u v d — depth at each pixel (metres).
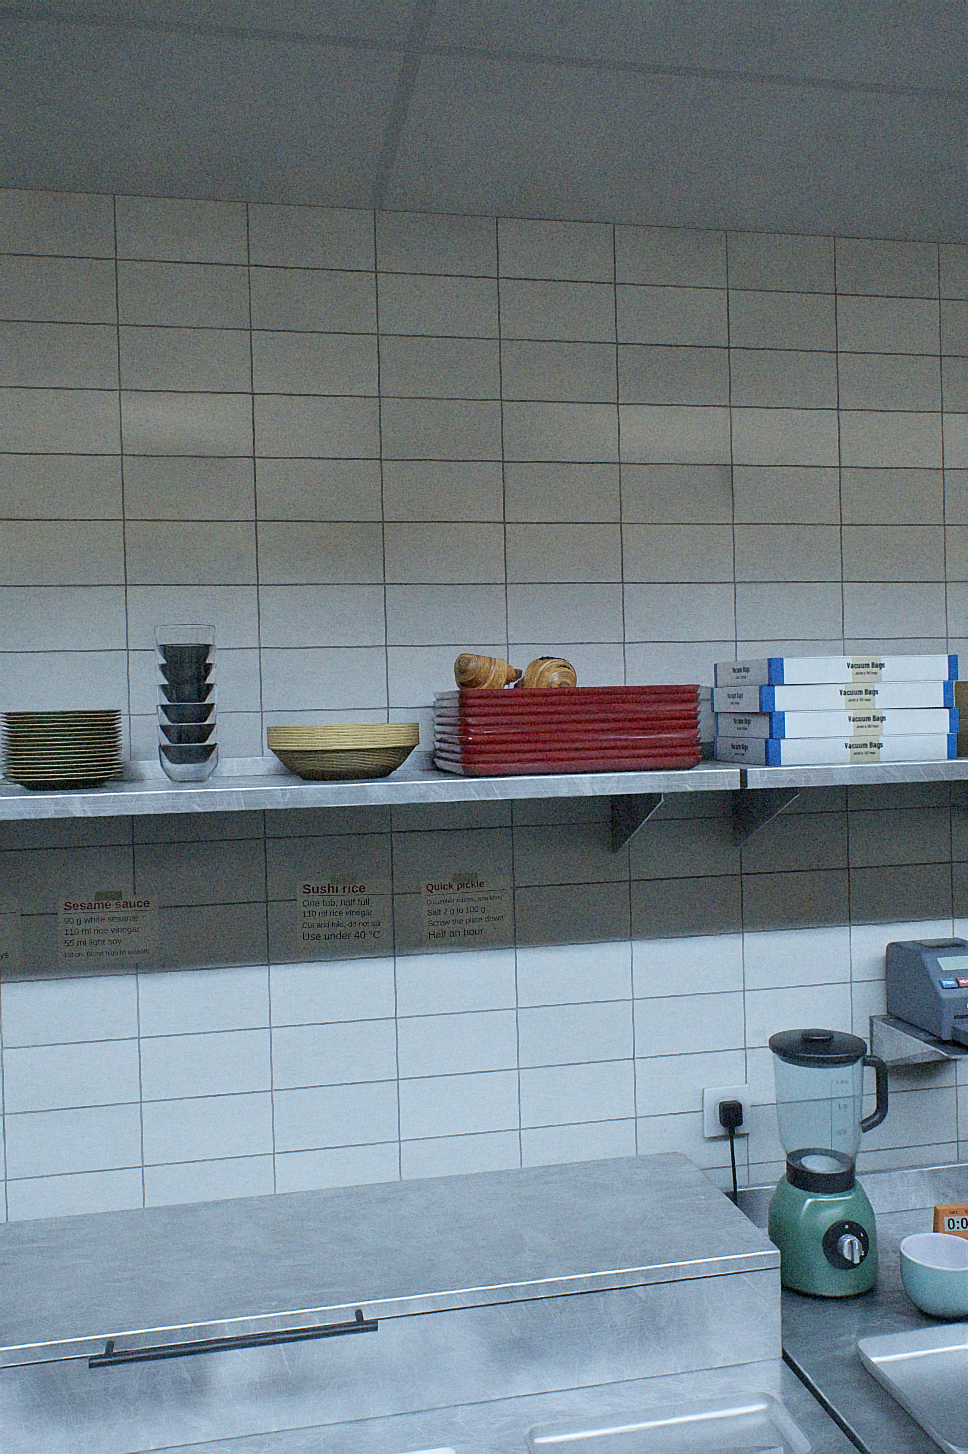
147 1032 1.833
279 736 1.653
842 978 2.067
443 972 1.926
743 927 2.030
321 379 1.880
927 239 2.080
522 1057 1.953
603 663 1.977
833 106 1.604
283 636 1.871
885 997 2.084
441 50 1.441
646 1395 1.534
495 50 1.445
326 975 1.888
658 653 1.996
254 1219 1.745
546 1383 1.545
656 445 1.993
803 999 2.053
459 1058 1.932
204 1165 1.852
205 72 1.479
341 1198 1.813
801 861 2.050
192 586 1.843
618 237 1.977
